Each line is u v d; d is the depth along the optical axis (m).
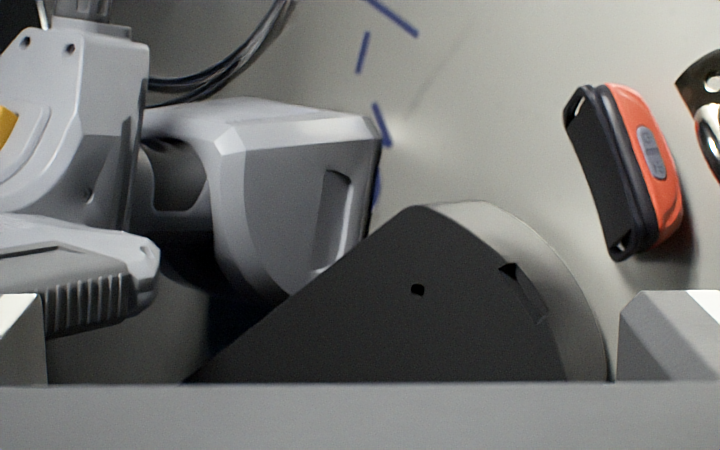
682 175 0.534
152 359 0.683
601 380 0.535
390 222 0.520
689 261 0.533
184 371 0.671
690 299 0.130
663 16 0.538
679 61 0.535
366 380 0.535
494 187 0.579
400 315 0.524
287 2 0.637
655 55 0.540
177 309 0.674
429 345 0.520
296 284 0.585
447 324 0.516
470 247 0.507
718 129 0.487
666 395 0.070
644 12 0.542
